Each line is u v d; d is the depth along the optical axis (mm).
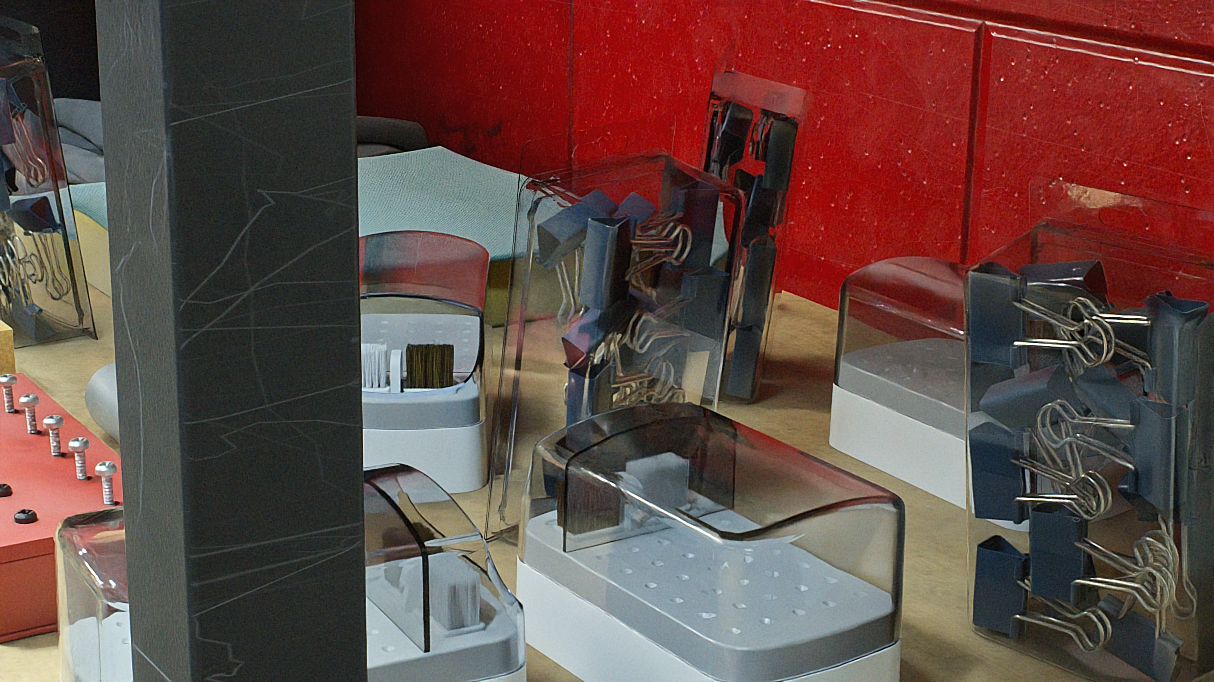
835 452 912
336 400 366
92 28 1684
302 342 360
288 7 342
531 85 1463
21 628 712
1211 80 939
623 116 1366
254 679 372
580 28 1396
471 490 858
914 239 1131
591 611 679
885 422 884
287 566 369
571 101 1420
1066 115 1020
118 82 354
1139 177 984
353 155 356
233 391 355
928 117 1107
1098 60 996
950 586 771
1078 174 1018
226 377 353
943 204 1107
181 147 338
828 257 1199
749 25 1233
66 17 1670
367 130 1424
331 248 358
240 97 342
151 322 357
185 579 361
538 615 708
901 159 1131
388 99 1662
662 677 649
